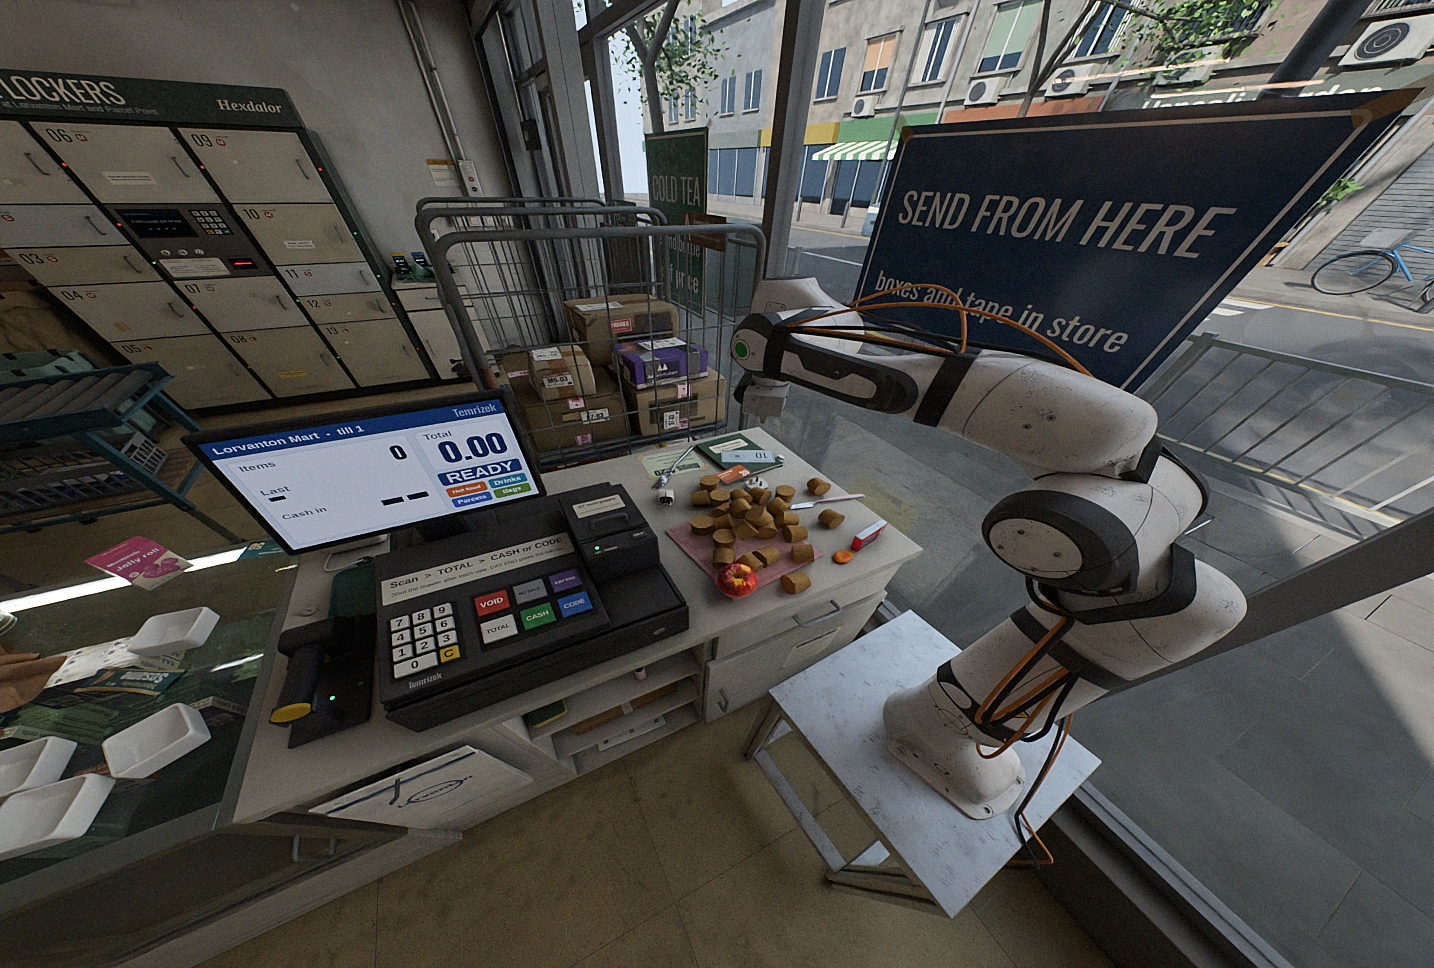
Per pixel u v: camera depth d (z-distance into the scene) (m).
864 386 0.447
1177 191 0.527
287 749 0.588
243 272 2.431
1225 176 0.492
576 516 0.733
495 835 1.118
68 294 2.219
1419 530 0.453
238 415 2.929
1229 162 0.486
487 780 0.781
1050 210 0.640
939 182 0.761
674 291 1.852
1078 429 0.348
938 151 0.744
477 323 3.128
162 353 2.530
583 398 1.131
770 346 0.504
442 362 3.218
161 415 2.908
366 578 0.829
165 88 1.912
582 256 2.111
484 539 0.726
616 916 1.001
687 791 1.206
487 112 2.722
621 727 1.044
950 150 0.727
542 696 0.654
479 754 0.683
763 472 1.153
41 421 1.387
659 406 1.296
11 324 2.278
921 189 0.793
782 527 0.971
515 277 3.447
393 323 2.906
